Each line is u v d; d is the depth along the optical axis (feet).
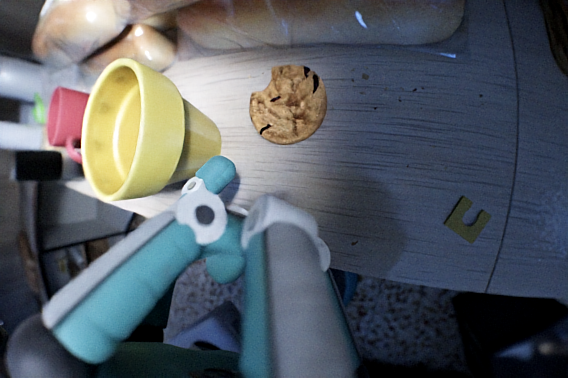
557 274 0.284
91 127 0.411
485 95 0.343
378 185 0.459
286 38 0.453
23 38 1.069
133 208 0.824
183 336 1.305
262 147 0.561
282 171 0.545
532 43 0.265
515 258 0.339
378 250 0.469
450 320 2.729
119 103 0.443
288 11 0.356
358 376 0.164
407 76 0.409
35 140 1.202
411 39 0.351
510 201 0.344
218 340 1.157
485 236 0.370
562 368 0.956
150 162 0.335
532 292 0.316
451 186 0.396
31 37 1.112
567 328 1.017
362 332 3.331
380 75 0.431
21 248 2.668
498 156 0.347
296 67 0.457
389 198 0.451
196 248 0.170
